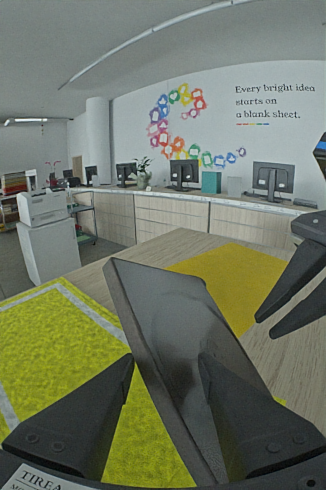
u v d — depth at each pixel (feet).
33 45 7.903
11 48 7.313
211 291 1.521
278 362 0.846
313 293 0.440
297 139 12.082
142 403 0.702
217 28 7.966
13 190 14.205
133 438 0.549
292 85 10.605
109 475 0.397
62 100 19.873
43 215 5.932
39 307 1.296
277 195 14.563
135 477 0.398
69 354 0.938
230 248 2.313
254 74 12.044
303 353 0.861
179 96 16.967
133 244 9.703
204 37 9.189
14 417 0.538
